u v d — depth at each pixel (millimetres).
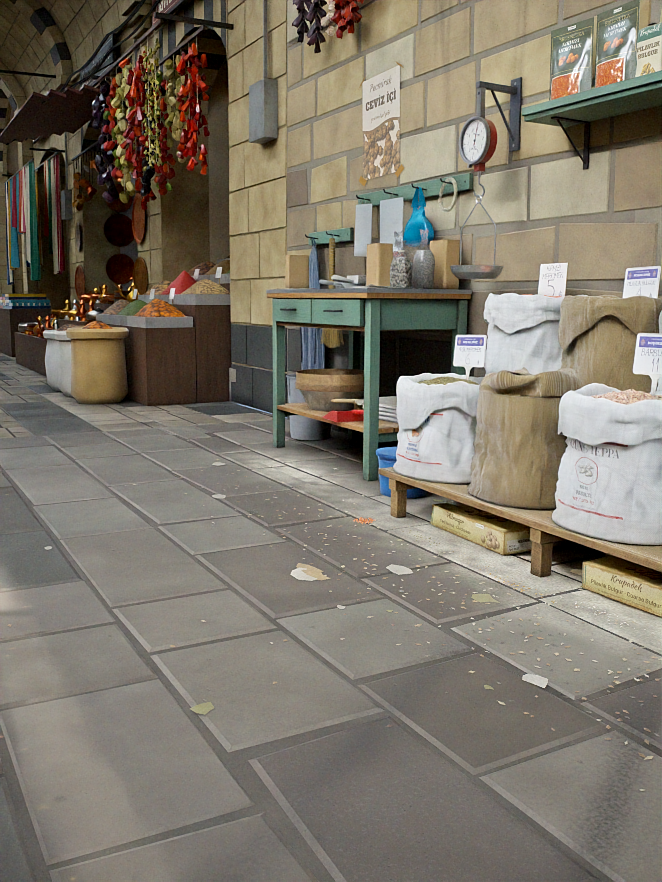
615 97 2621
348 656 1806
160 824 1216
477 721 1529
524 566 2426
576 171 3062
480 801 1278
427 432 2792
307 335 4912
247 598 2169
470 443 2755
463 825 1218
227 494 3301
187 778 1337
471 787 1316
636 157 2818
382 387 4372
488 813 1247
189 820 1229
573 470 2214
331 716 1545
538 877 1103
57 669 1728
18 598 2139
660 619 2021
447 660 1801
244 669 1740
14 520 2886
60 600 2129
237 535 2733
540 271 3105
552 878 1101
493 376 2450
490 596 2173
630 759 1395
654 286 2637
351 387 4008
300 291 3901
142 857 1141
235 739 1460
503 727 1507
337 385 3994
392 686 1670
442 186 3673
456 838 1188
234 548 2602
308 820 1230
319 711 1564
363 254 4300
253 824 1219
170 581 2283
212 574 2356
